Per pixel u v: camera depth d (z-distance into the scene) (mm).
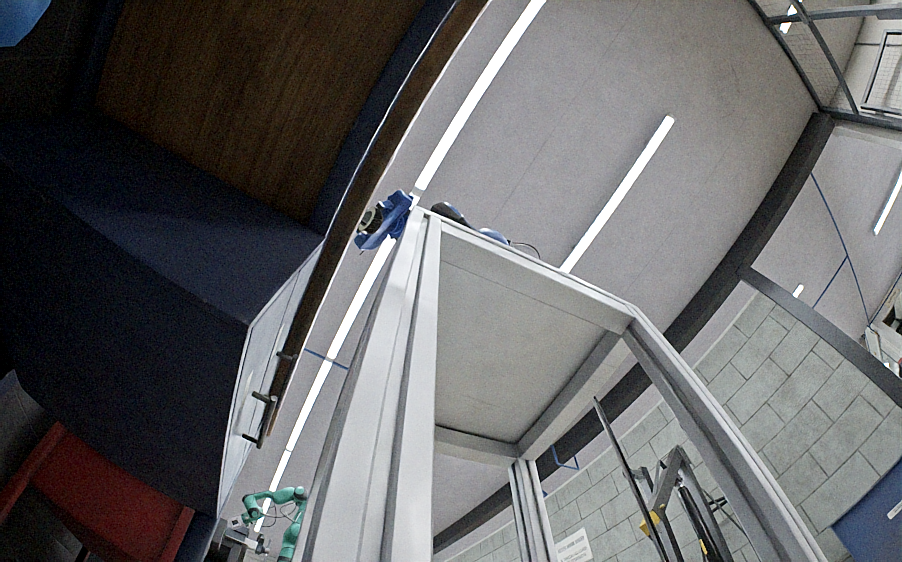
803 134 1974
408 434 133
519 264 426
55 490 387
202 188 414
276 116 473
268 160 502
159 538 518
